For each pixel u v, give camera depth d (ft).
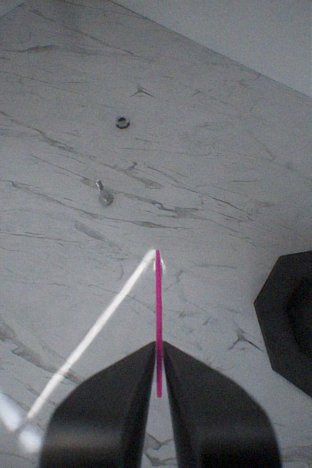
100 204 1.250
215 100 1.476
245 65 1.565
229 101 1.472
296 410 0.945
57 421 0.189
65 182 1.295
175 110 1.453
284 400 0.956
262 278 1.116
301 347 0.969
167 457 0.900
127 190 1.275
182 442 0.278
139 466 0.271
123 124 1.388
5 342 1.036
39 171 1.319
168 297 1.092
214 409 0.200
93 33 1.690
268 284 1.076
